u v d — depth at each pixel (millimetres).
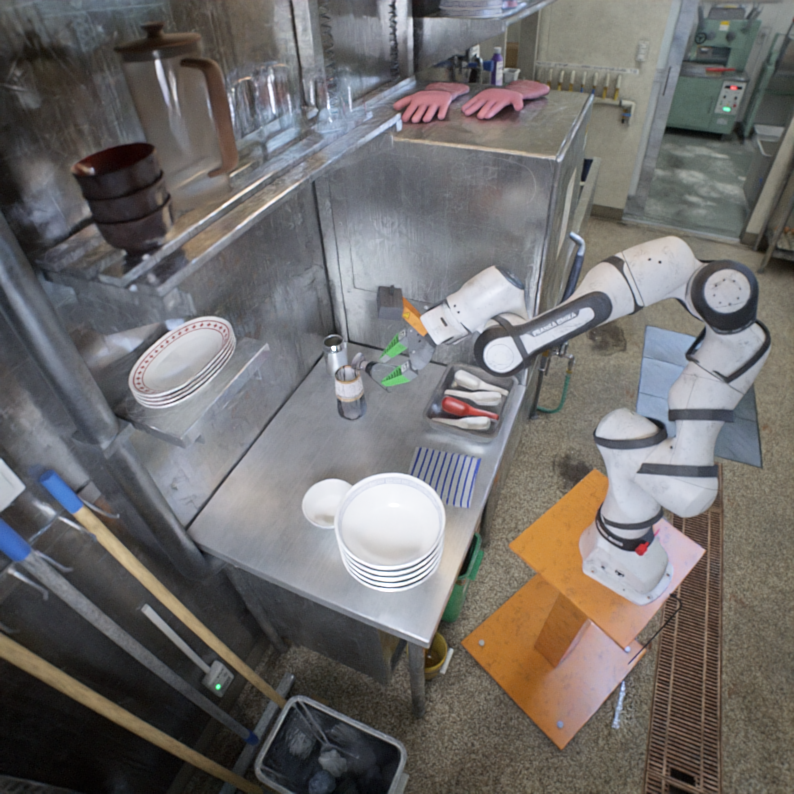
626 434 935
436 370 1498
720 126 5092
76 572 871
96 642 951
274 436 1343
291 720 1193
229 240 671
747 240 3522
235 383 915
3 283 577
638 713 1486
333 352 1422
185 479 1109
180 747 1022
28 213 646
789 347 2701
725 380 814
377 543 986
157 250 647
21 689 807
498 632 1697
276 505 1188
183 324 952
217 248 653
